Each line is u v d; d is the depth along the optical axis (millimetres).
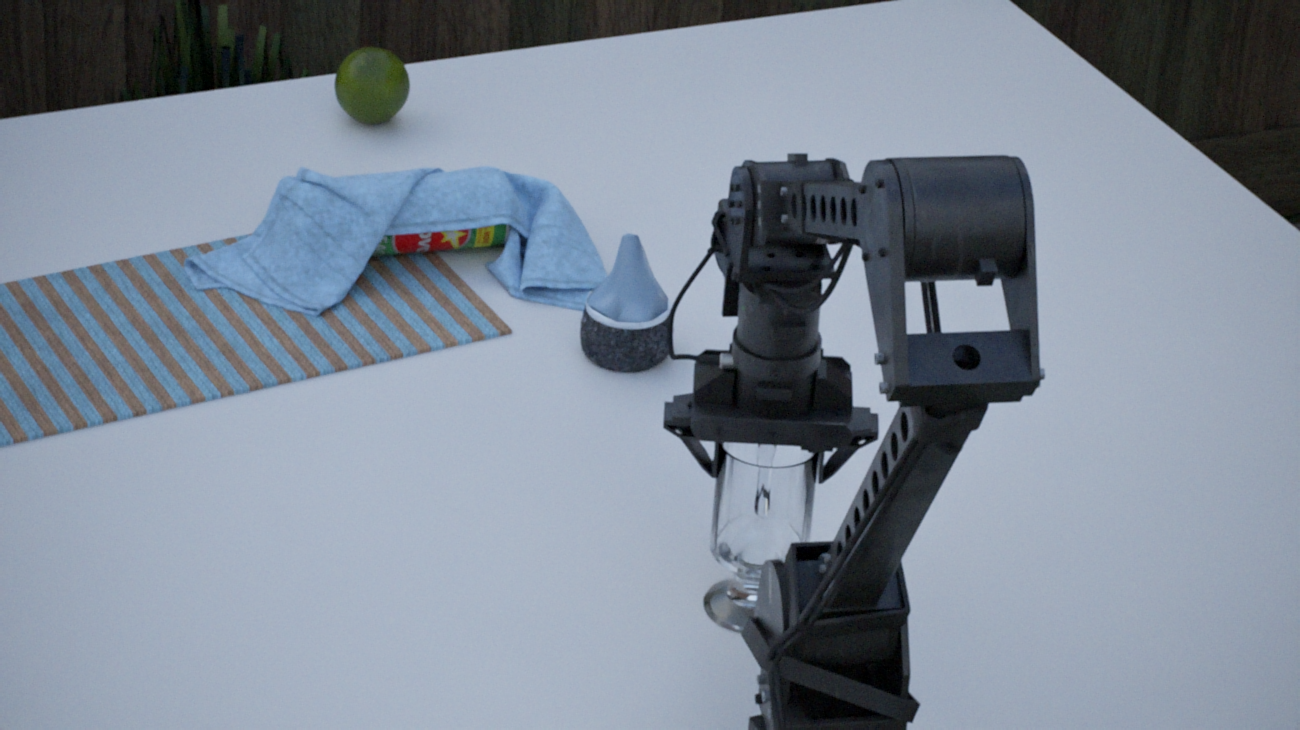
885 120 3038
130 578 2290
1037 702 2225
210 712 2156
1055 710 2218
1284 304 2764
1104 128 3054
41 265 2689
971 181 1711
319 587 2295
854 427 2209
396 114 2985
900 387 1701
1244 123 4481
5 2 3610
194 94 2997
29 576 2283
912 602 2325
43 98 3687
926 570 2363
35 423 2459
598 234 2799
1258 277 2805
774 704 1985
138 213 2781
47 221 2758
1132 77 4354
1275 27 4411
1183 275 2799
